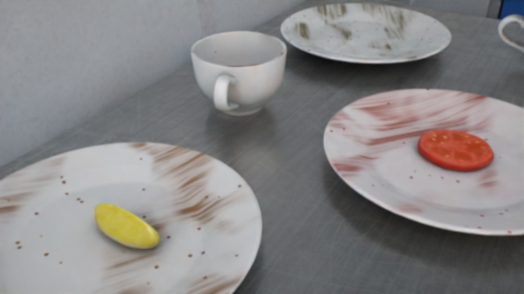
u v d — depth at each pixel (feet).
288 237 1.201
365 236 1.201
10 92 1.530
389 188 1.285
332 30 2.279
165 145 1.418
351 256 1.147
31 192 1.282
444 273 1.102
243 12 2.453
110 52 1.818
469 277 1.091
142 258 1.115
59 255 1.126
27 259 1.117
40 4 1.534
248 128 1.622
